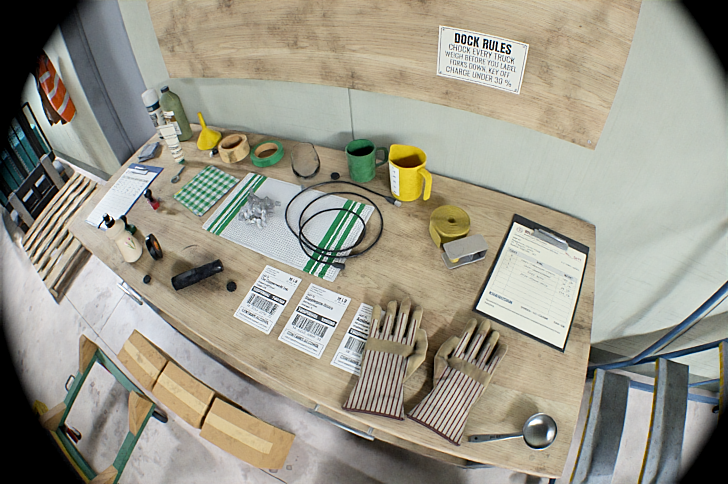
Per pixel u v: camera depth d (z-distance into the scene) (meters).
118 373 1.274
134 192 0.993
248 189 0.959
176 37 0.916
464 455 0.525
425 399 0.588
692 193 0.624
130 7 0.860
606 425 1.023
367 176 0.941
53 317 1.617
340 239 0.835
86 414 1.242
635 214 0.779
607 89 0.574
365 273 0.777
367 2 0.657
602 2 0.436
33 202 2.160
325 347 0.671
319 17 0.728
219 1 0.759
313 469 1.222
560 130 0.711
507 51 0.626
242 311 0.720
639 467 1.036
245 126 1.187
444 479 1.179
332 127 1.035
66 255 1.816
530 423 0.545
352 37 0.747
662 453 0.713
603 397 1.102
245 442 1.026
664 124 0.559
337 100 0.945
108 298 1.740
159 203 0.953
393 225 0.860
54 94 1.454
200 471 1.168
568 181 0.823
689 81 0.447
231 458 1.228
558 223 0.850
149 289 0.756
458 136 0.880
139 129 1.844
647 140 0.615
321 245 0.825
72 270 1.859
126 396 1.359
